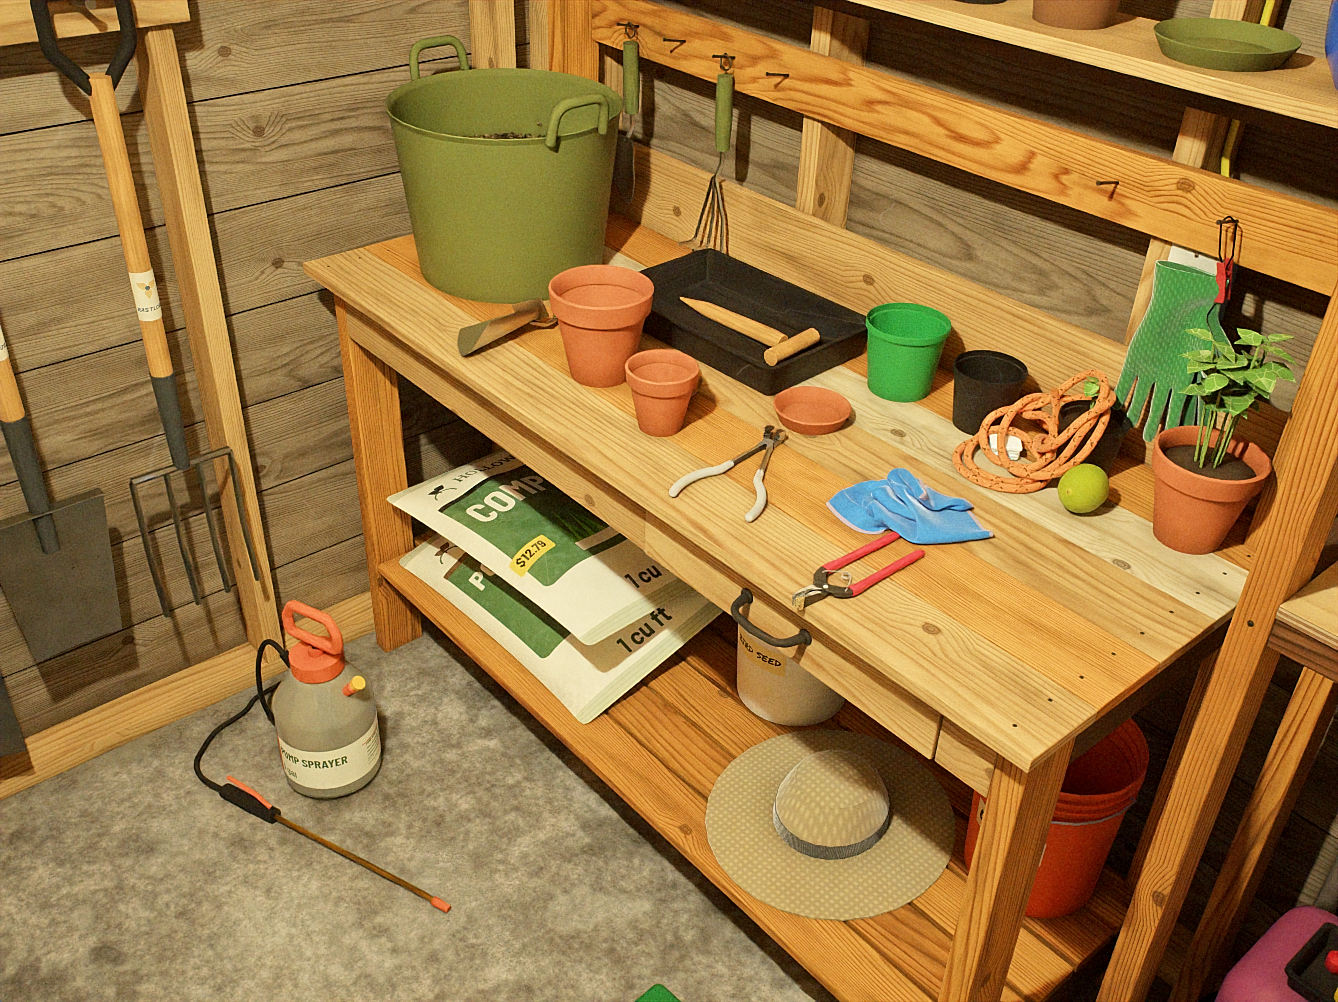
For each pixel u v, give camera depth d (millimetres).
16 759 2316
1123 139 1692
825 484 1645
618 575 2173
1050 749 1266
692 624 2268
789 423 1745
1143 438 1648
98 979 1989
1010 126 1690
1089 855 1784
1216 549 1550
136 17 1831
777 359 1892
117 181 1865
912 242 2027
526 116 2223
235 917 2090
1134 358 1604
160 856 2190
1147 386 1617
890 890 1886
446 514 2317
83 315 2081
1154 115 1648
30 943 2040
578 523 2264
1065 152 1641
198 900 2116
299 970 2011
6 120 1879
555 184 1955
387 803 2302
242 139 2125
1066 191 1660
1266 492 1515
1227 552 1546
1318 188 1525
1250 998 1467
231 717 2473
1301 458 1180
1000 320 1812
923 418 1795
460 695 2542
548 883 2165
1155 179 1560
